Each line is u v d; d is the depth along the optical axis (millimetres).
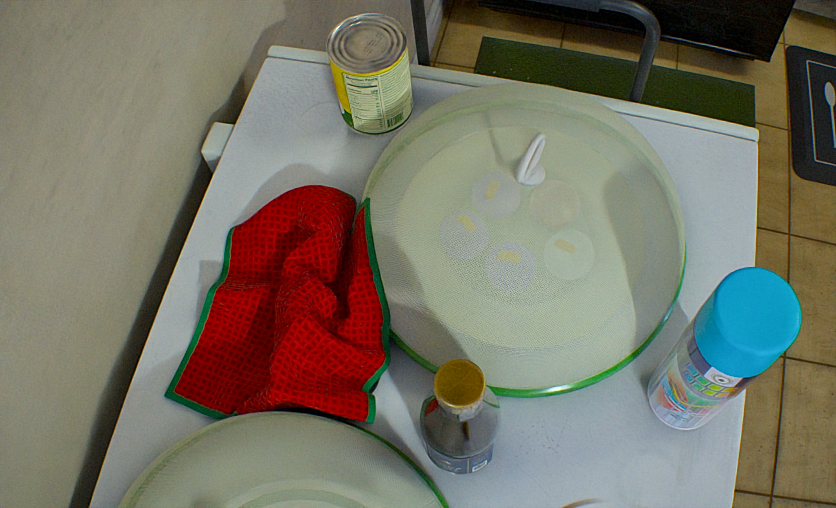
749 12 1644
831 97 1814
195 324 689
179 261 719
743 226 709
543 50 1904
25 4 477
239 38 853
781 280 472
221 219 737
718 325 463
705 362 499
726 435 620
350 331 634
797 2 1878
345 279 696
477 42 1938
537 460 621
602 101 780
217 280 708
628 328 610
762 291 469
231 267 710
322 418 630
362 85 699
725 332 459
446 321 660
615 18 1791
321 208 689
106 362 699
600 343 604
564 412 638
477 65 1898
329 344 619
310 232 696
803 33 1930
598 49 1914
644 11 658
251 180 756
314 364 622
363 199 724
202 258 719
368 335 648
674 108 1810
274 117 790
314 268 683
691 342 512
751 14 1647
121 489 620
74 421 654
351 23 713
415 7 727
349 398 606
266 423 576
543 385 649
